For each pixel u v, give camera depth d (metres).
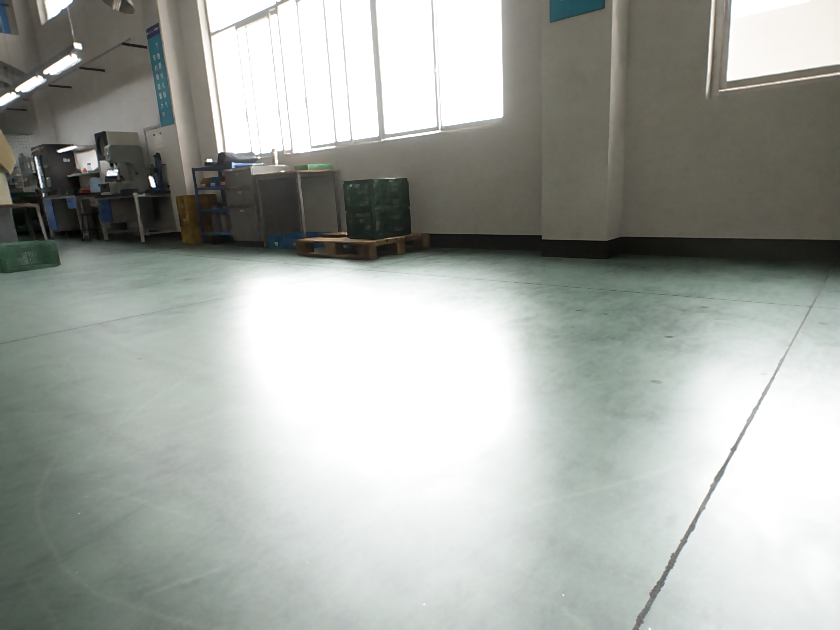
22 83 8.688
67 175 10.470
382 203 4.574
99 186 8.564
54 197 9.766
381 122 5.283
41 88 10.079
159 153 8.066
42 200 10.995
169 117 7.244
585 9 3.411
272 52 6.152
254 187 5.804
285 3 5.836
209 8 6.809
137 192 7.806
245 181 5.861
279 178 5.931
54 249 5.217
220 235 7.398
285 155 6.381
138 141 8.366
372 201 4.473
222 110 7.088
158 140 8.124
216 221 6.991
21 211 12.419
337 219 5.728
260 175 5.626
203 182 6.967
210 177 6.879
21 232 12.937
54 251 5.212
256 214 5.861
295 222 6.258
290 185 6.149
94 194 8.946
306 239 4.989
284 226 6.149
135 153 8.076
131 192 7.739
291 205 6.190
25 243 5.001
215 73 6.981
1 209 5.643
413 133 5.048
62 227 10.097
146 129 8.275
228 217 6.847
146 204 8.522
